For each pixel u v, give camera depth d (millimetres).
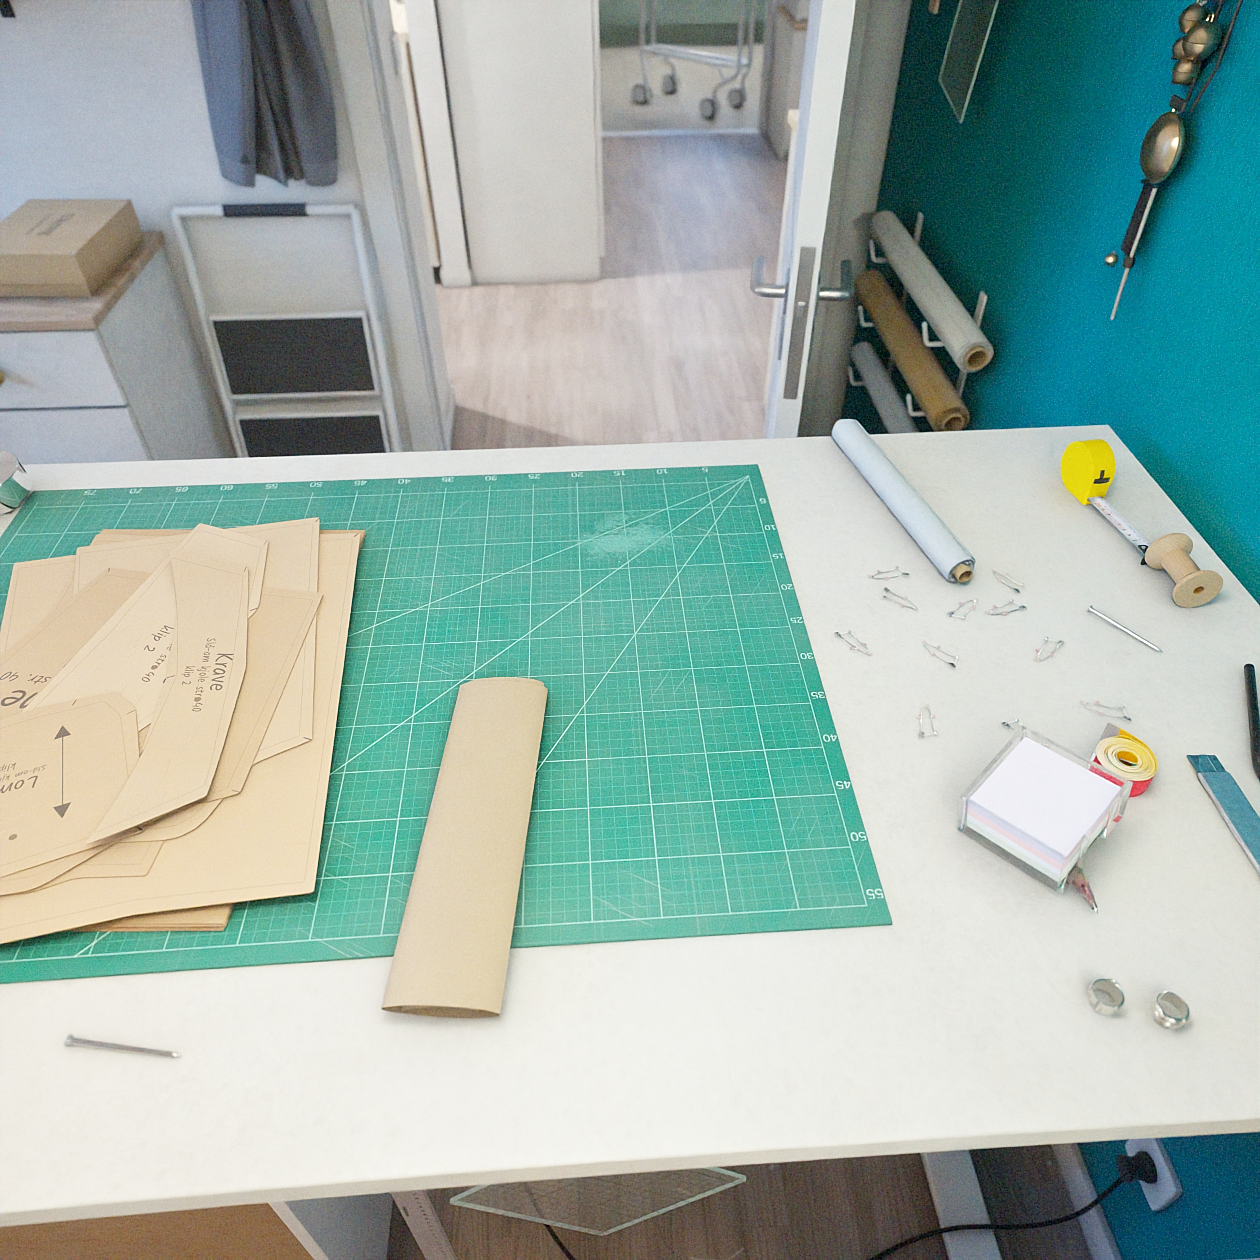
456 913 658
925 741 803
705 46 7083
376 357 2289
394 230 2145
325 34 1896
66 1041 613
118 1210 561
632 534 1012
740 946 665
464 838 704
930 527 974
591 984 645
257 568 944
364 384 2311
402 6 3669
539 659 872
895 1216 1444
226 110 1871
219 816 729
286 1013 631
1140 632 901
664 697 837
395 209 2115
